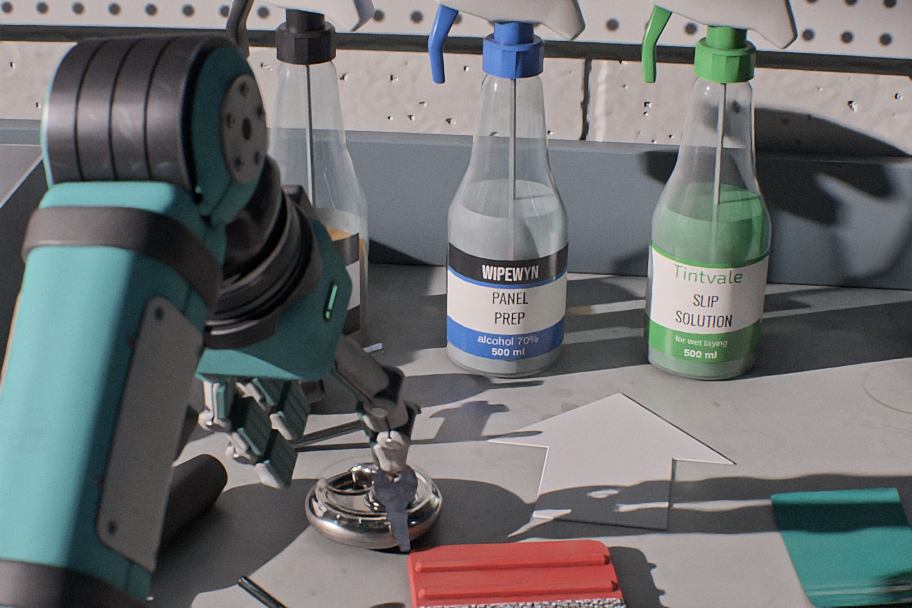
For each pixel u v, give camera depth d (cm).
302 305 62.9
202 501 81.3
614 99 106.6
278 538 81.5
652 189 106.7
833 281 108.3
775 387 96.0
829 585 78.0
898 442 90.3
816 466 88.0
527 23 89.7
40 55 109.0
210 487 81.9
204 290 55.2
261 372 66.1
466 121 108.2
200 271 54.8
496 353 95.8
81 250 52.5
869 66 103.8
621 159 106.0
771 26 88.8
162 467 53.2
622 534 82.1
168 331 53.2
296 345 63.7
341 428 88.3
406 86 107.6
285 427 76.7
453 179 107.8
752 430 91.5
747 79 90.5
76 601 48.4
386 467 75.0
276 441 75.1
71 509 49.4
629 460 88.3
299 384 91.0
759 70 104.7
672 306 95.2
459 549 79.4
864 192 105.3
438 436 90.7
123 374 51.4
